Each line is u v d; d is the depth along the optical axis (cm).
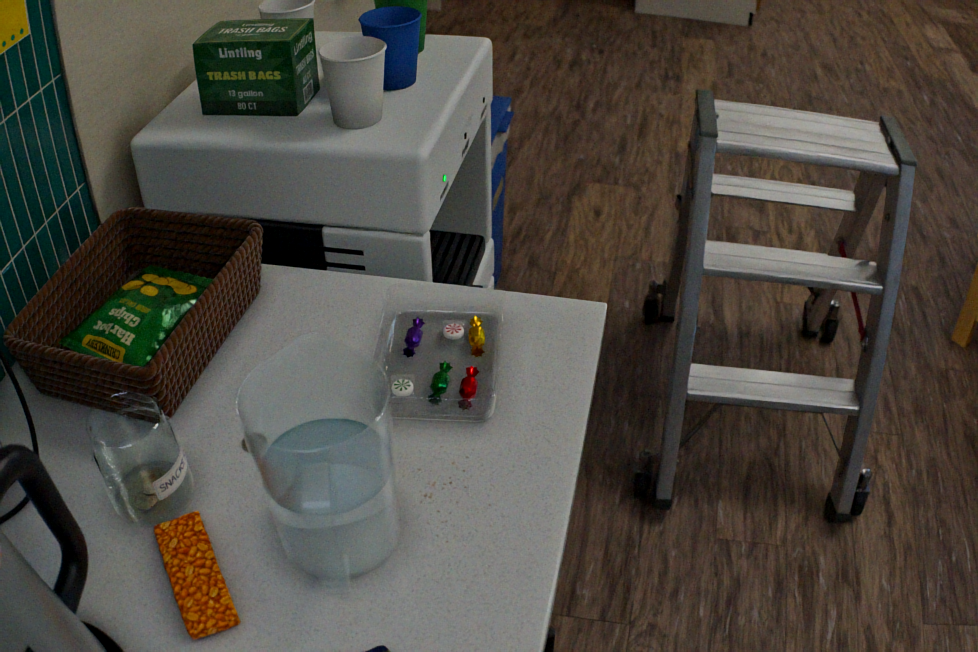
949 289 248.9
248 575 68.7
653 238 266.7
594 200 283.0
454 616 66.2
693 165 179.0
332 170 97.5
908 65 392.3
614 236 267.3
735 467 196.9
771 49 392.7
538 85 351.5
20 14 77.3
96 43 94.0
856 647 158.8
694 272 165.4
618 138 316.1
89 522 72.0
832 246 206.5
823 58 388.4
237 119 102.3
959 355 225.5
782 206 282.3
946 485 189.9
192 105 106.2
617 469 197.2
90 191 99.3
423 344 90.4
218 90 101.0
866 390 167.6
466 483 76.5
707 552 179.1
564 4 431.9
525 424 81.9
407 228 100.7
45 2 81.7
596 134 318.3
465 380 83.6
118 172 105.3
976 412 208.2
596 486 193.5
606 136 317.2
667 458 178.7
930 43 423.7
